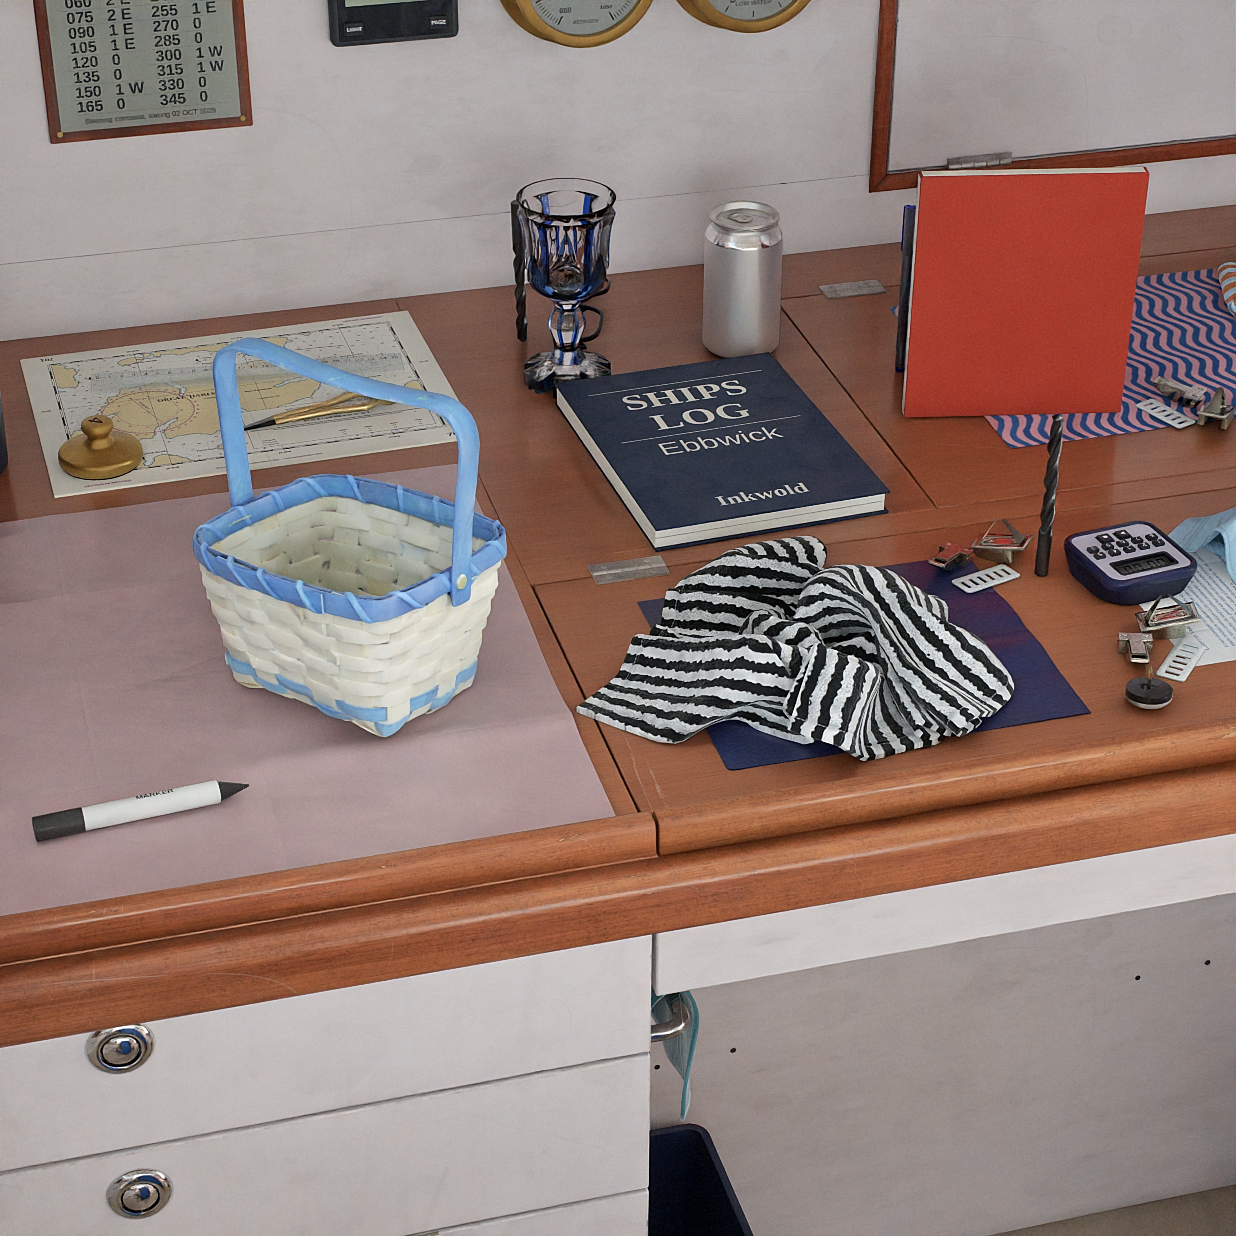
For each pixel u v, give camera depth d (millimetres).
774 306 2137
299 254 2219
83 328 2200
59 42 2062
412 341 2183
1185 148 2397
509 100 2198
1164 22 2328
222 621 1672
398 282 2258
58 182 2127
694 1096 2235
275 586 1607
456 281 2273
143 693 1715
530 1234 1714
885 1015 2247
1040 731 1681
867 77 2279
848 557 1876
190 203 2168
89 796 1606
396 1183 1656
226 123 2136
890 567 1862
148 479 1970
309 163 2178
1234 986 2350
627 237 2297
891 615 1716
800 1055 2245
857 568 1732
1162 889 1706
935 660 1699
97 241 2163
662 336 2198
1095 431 2046
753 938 1629
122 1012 1484
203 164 2153
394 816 1596
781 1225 2352
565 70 2197
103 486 1960
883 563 1868
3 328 2181
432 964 1529
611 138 2242
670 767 1645
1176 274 2310
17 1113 1540
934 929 1668
